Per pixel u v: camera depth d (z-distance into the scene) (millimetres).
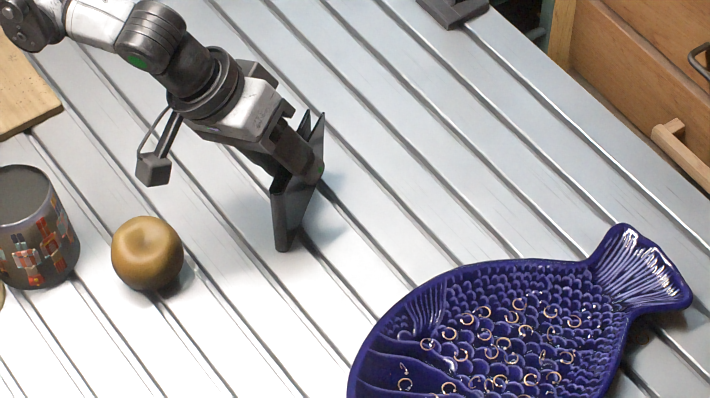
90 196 1375
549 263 1281
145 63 1141
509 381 1229
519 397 1219
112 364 1256
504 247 1348
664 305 1252
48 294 1303
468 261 1323
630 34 1603
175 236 1282
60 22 1152
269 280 1326
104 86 1466
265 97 1194
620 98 1679
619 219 1353
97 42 1151
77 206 1367
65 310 1292
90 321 1284
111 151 1411
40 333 1277
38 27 1135
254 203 1368
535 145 1413
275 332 1275
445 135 1421
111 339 1272
